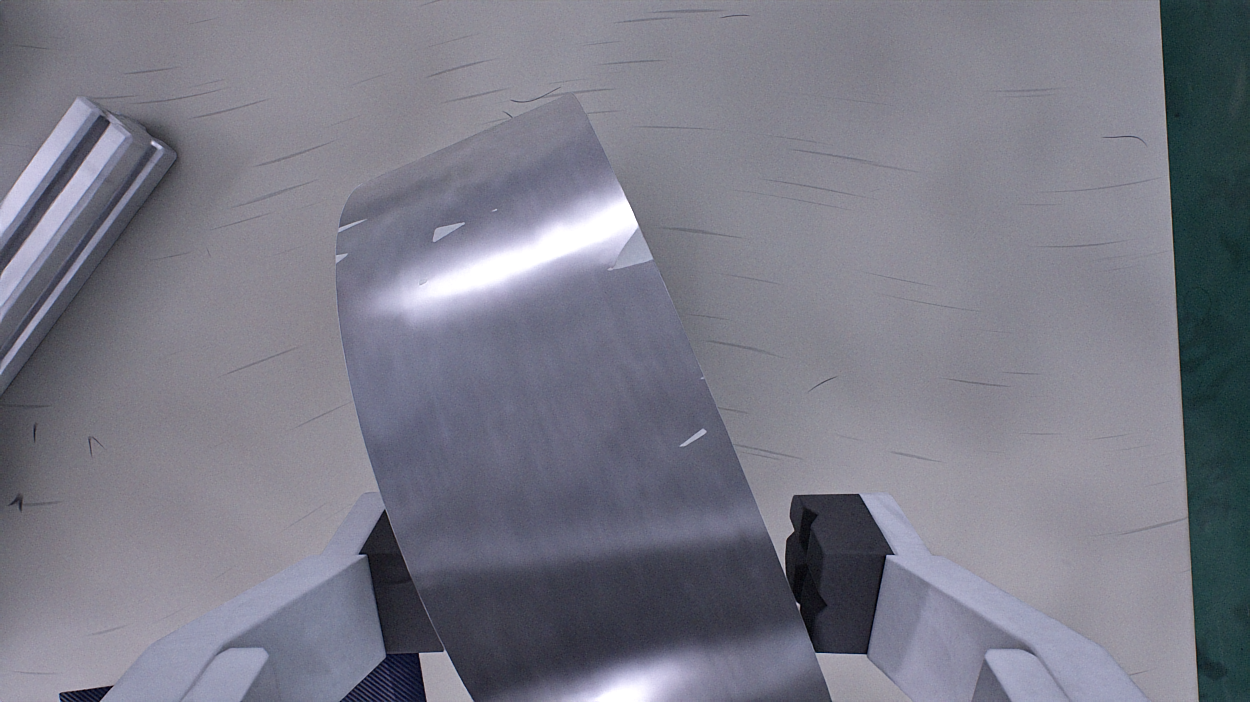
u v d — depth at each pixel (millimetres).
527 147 93
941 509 203
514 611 75
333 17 201
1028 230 199
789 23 197
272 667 76
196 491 209
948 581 81
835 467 204
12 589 213
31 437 210
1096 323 199
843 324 201
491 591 75
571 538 74
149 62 203
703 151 200
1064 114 197
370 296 84
